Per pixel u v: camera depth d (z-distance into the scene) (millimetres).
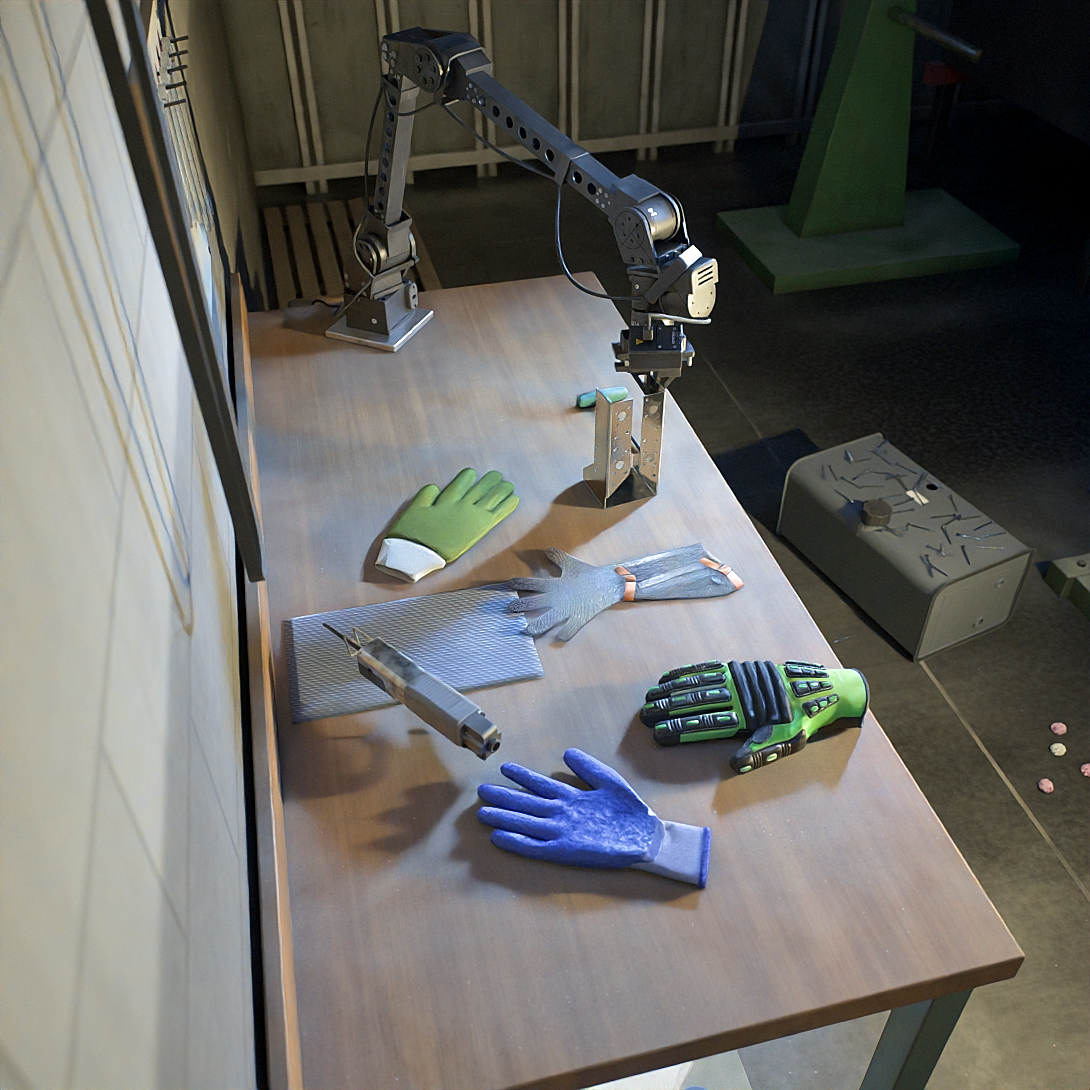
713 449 3181
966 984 1016
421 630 1351
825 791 1158
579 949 1021
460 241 4310
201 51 2385
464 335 1932
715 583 1414
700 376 3498
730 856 1097
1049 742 2324
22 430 506
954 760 2289
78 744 513
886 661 2513
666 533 1497
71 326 645
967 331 3709
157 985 589
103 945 499
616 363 1453
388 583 1422
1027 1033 1840
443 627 1354
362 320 1911
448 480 1597
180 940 666
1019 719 2375
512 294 2053
